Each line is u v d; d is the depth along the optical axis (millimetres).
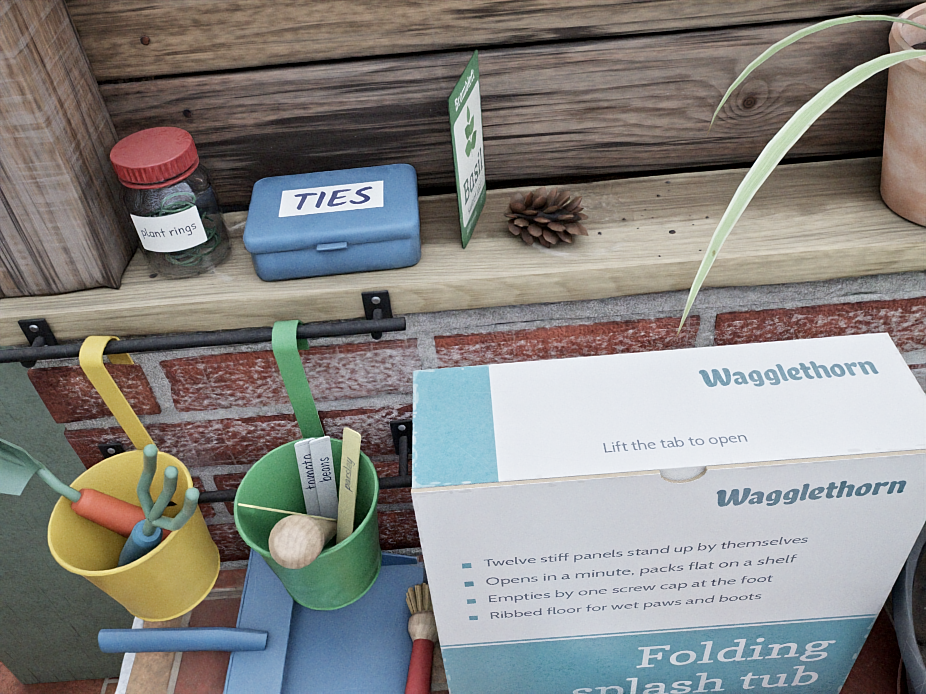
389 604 824
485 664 650
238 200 704
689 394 543
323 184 649
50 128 550
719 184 683
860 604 611
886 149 621
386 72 633
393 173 653
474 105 618
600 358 573
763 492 515
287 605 776
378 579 845
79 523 662
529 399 550
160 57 619
